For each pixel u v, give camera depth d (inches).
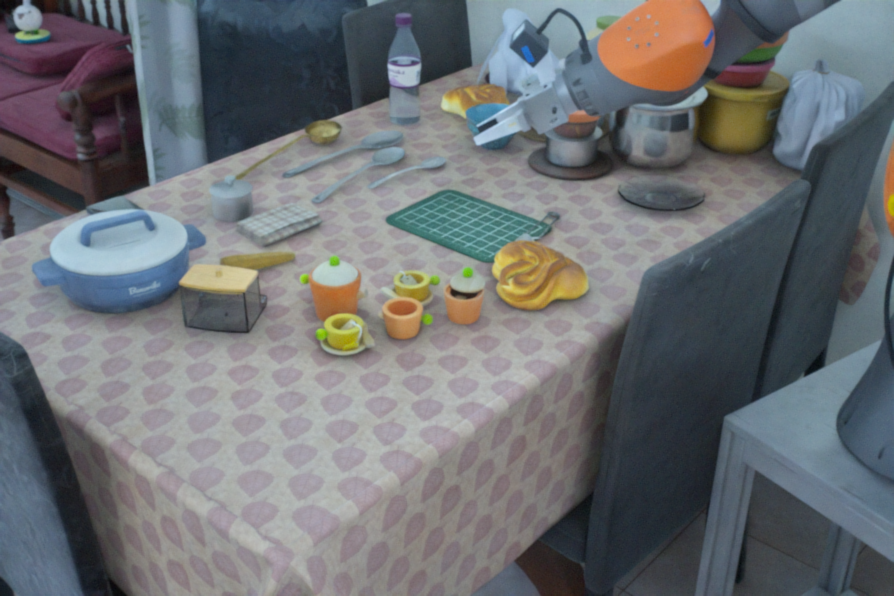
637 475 61.75
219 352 59.39
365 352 59.46
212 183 78.59
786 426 60.44
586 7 96.29
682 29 57.04
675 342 57.34
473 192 77.40
